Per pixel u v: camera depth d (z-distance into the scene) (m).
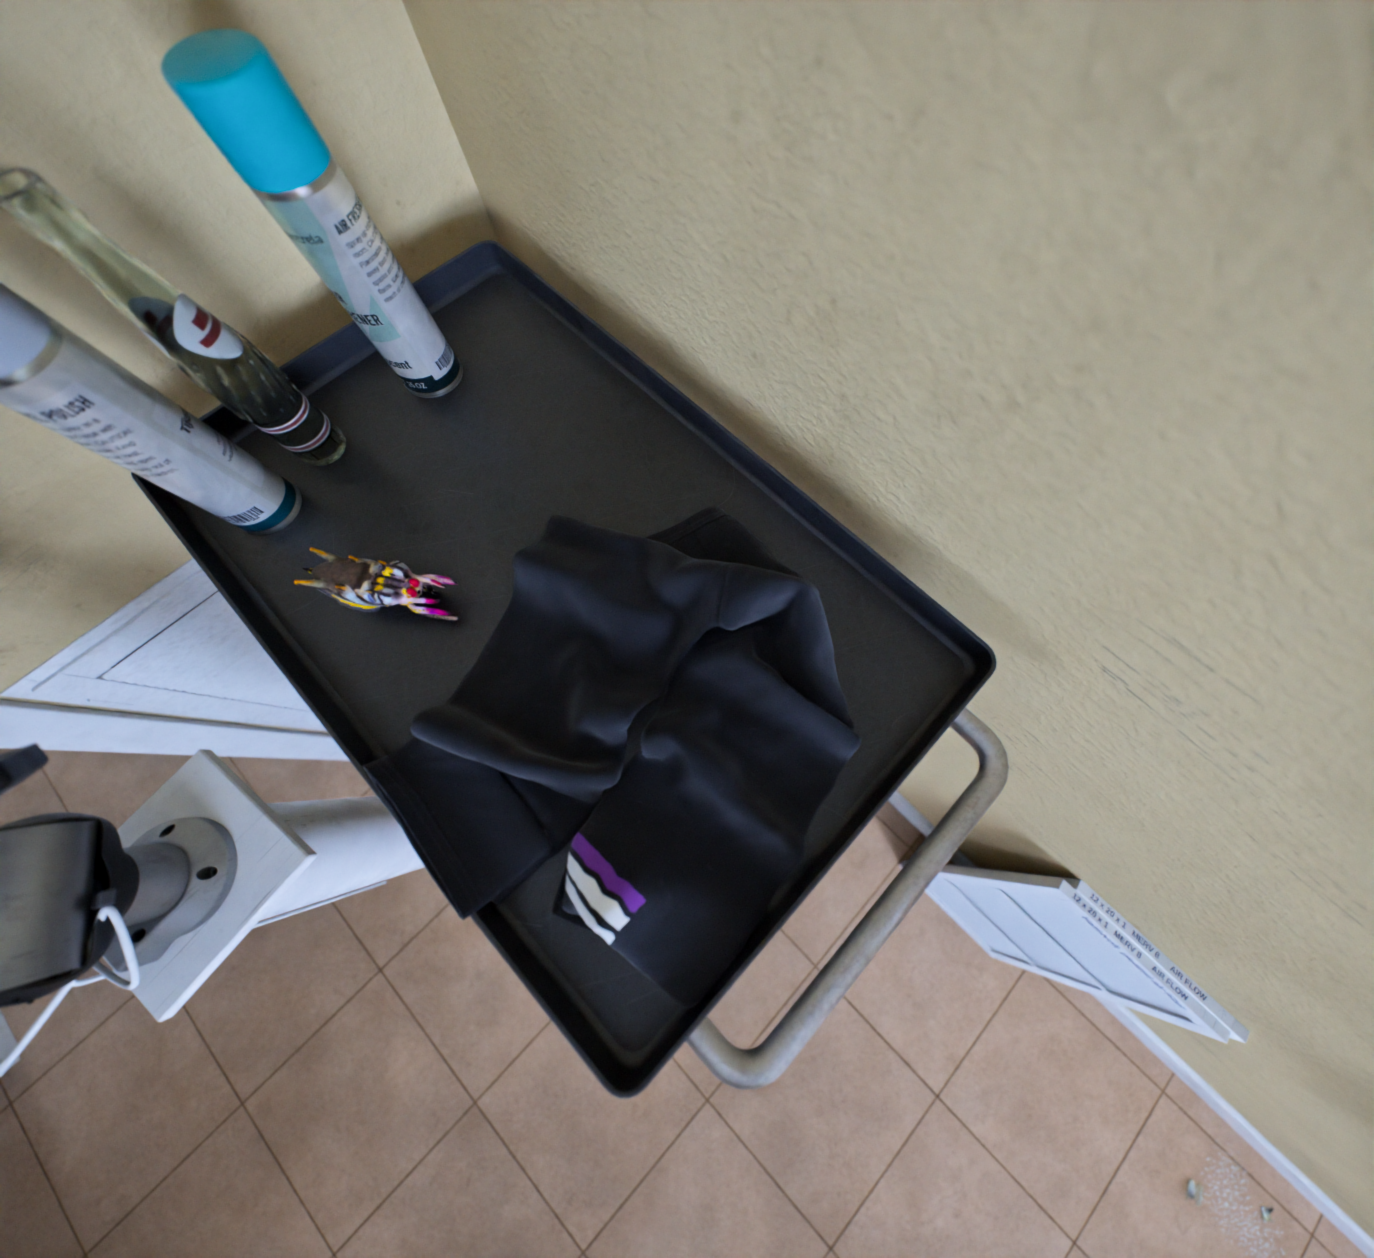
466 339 0.517
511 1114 1.007
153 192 0.394
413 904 1.120
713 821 0.370
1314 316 0.176
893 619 0.429
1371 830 0.305
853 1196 0.972
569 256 0.516
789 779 0.383
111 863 0.354
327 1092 1.016
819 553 0.447
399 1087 1.019
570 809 0.374
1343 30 0.135
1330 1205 0.900
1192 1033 0.815
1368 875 0.331
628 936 0.325
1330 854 0.342
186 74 0.271
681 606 0.405
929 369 0.305
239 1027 1.048
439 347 0.463
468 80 0.430
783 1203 0.968
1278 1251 0.949
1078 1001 1.072
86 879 0.339
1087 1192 0.975
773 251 0.327
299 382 0.486
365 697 0.406
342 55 0.416
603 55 0.314
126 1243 0.942
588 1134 0.999
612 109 0.339
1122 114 0.175
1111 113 0.177
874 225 0.267
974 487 0.344
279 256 0.475
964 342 0.277
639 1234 0.953
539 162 0.440
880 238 0.270
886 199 0.253
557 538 0.433
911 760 0.371
